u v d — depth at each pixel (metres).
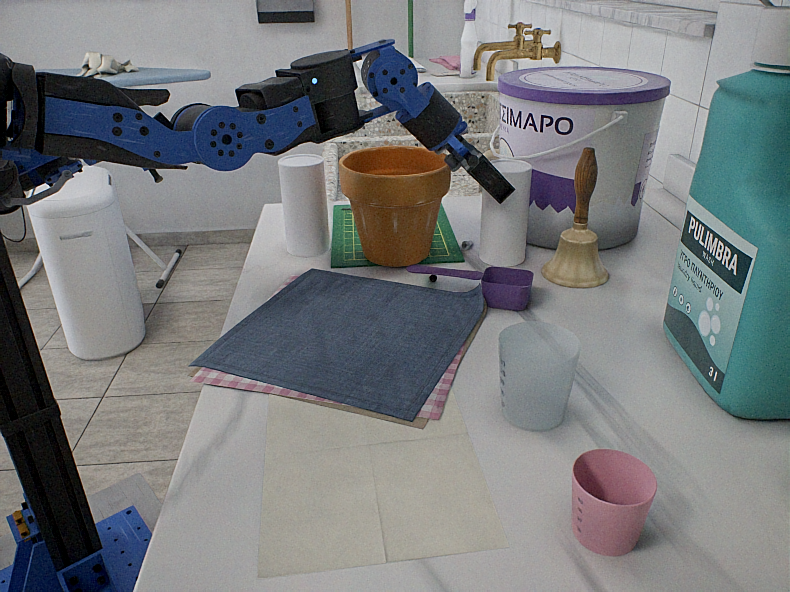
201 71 2.603
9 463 1.840
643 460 0.507
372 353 0.646
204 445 0.531
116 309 2.264
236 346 0.662
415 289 0.771
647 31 1.177
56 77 0.514
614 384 0.599
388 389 0.591
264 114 0.610
